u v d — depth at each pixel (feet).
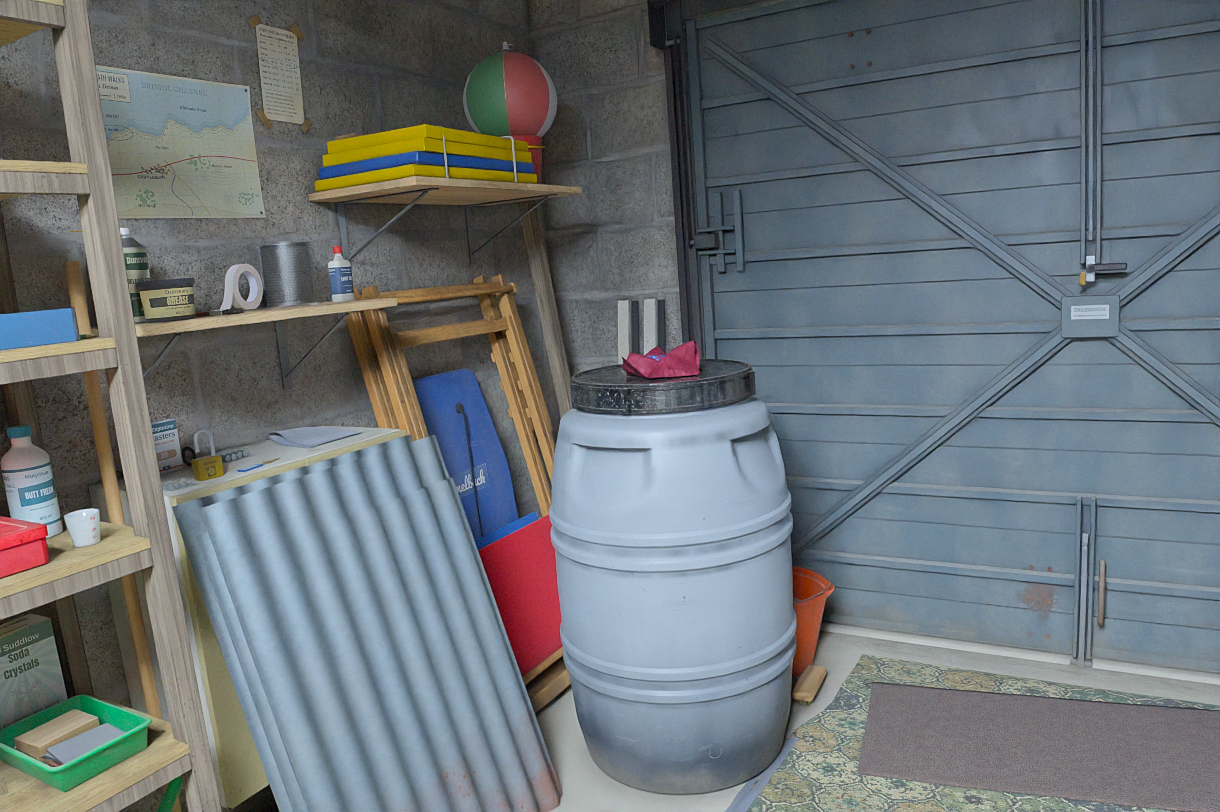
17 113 5.004
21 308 5.065
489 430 8.685
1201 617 7.443
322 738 5.035
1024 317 7.721
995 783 6.233
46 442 5.205
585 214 9.631
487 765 5.987
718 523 6.000
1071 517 7.834
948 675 7.902
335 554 5.474
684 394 6.044
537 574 8.251
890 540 8.724
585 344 9.955
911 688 7.698
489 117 7.864
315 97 6.973
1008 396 7.914
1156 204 7.049
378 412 7.216
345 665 5.296
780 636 6.488
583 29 9.216
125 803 4.273
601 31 9.117
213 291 6.210
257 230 6.520
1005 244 7.614
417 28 7.989
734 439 6.215
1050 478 7.863
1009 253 7.607
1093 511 7.563
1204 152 6.812
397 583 5.756
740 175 8.740
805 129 8.372
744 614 6.175
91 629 5.463
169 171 5.864
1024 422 7.887
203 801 4.655
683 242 9.088
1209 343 7.045
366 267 7.508
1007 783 6.220
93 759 4.277
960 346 8.043
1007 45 7.371
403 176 6.452
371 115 7.519
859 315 8.456
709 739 6.277
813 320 8.694
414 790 5.469
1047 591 8.054
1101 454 7.613
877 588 8.886
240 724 5.372
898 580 8.759
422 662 5.757
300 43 6.824
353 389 7.408
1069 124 7.255
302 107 6.849
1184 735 6.584
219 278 6.251
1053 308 7.589
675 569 5.975
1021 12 7.269
